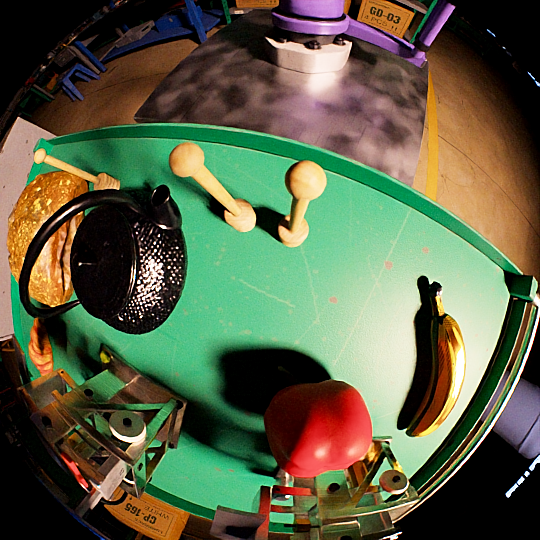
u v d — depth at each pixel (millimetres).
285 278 164
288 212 162
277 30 175
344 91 225
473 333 162
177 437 168
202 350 168
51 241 118
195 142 161
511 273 151
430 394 147
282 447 102
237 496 178
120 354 170
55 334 174
